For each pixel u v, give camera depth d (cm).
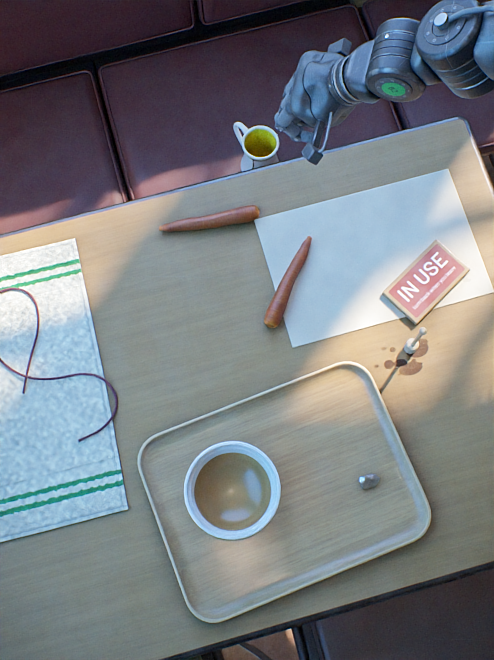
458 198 146.1
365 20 190.4
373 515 131.7
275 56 186.1
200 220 143.3
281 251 143.8
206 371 138.5
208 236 144.8
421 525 130.6
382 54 98.2
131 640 127.6
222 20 181.0
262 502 131.1
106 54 191.9
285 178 147.6
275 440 135.0
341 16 189.0
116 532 131.9
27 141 181.3
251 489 132.2
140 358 139.2
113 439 135.3
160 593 129.4
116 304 141.8
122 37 176.4
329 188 147.0
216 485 132.5
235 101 183.3
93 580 130.0
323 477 133.4
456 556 130.4
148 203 146.6
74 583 129.9
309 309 141.0
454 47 90.2
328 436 135.1
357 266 142.9
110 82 185.5
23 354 139.2
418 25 95.0
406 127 182.3
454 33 90.6
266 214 145.8
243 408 136.0
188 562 130.1
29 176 179.4
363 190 146.8
